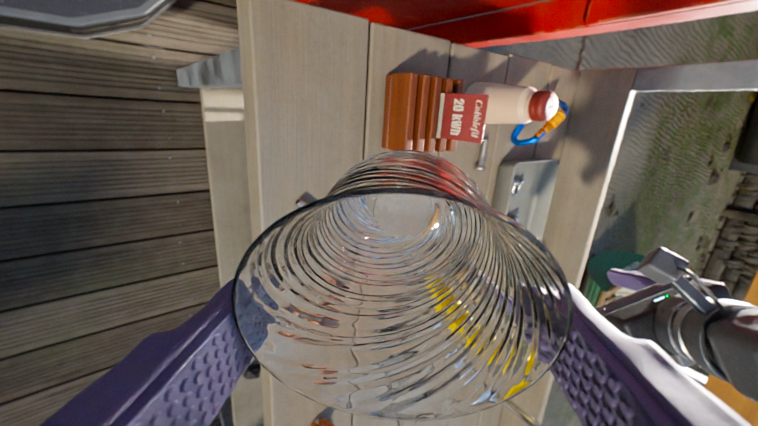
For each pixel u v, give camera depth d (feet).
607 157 1.958
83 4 2.070
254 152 1.045
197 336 0.270
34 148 2.701
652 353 0.248
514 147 1.837
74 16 2.062
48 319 3.069
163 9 2.688
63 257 2.997
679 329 0.958
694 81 1.633
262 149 1.027
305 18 0.991
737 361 0.816
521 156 1.905
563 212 2.209
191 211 3.490
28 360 3.084
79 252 3.050
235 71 1.513
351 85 1.144
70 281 3.076
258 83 0.966
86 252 3.078
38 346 3.090
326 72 1.078
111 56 2.801
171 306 3.647
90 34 2.479
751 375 0.798
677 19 1.680
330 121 1.136
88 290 3.173
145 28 2.873
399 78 1.150
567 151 2.135
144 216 3.255
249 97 1.009
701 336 0.889
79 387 3.377
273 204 1.100
